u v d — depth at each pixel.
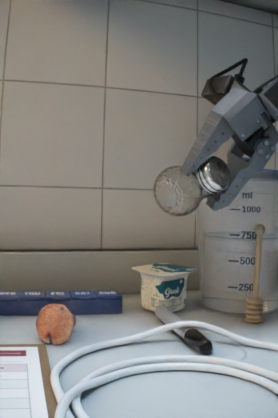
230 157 0.454
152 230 0.680
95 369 0.342
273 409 0.268
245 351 0.388
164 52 0.678
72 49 0.633
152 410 0.271
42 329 0.397
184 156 0.693
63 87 0.631
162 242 0.686
